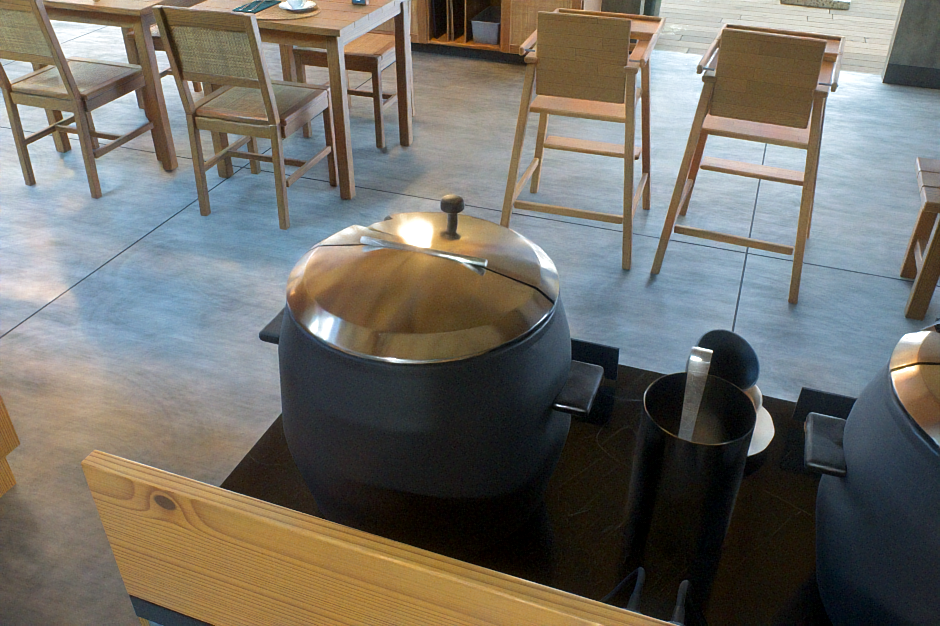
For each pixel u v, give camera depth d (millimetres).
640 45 3019
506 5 4966
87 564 1988
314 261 869
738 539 971
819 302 2951
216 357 2673
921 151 4086
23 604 1892
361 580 730
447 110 4523
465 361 765
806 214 2801
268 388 2544
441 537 869
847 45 5583
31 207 3553
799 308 2919
